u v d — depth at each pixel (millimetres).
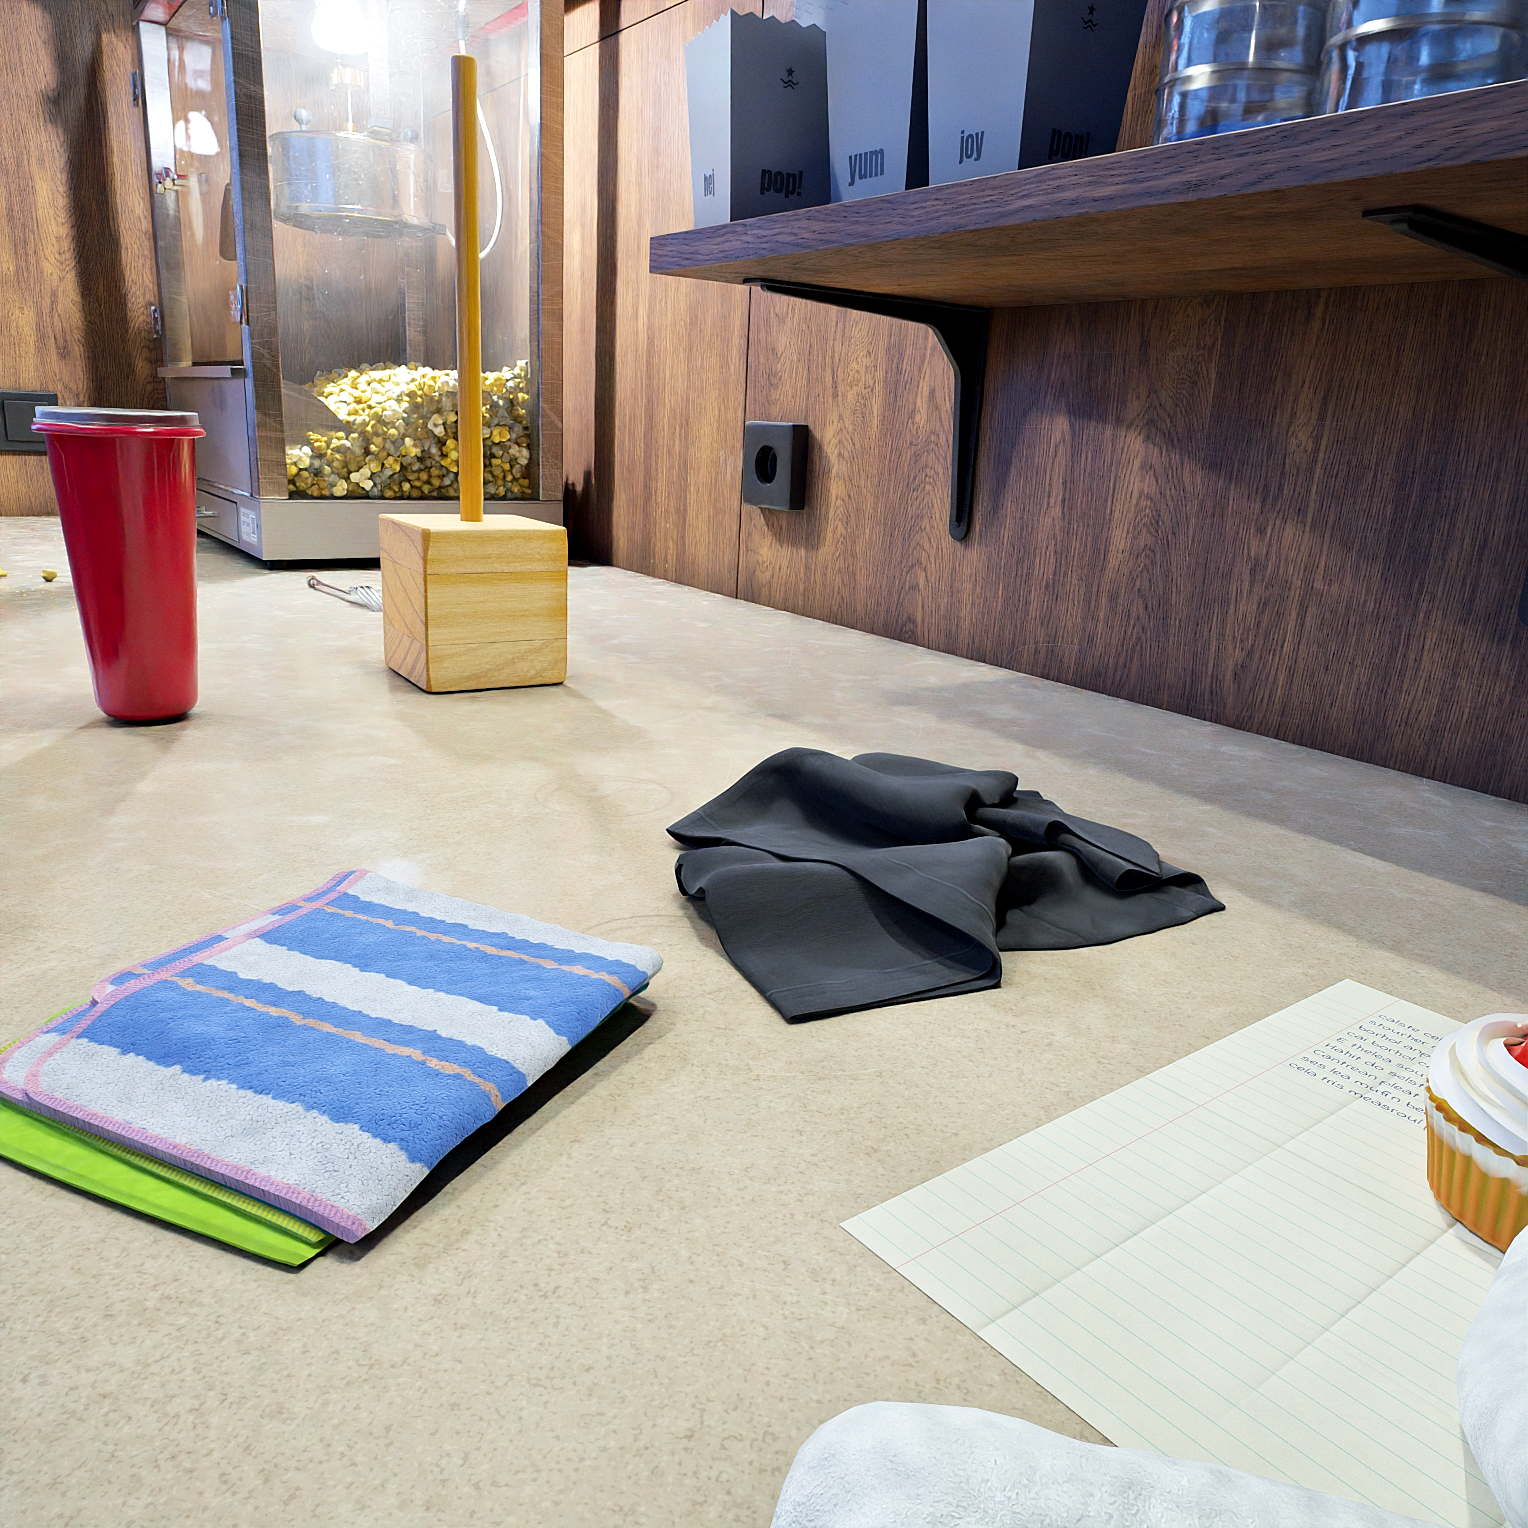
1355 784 708
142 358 1799
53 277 1711
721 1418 235
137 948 420
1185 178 500
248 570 1339
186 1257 272
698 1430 232
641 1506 216
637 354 1426
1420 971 456
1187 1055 384
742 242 756
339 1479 218
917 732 777
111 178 1720
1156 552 868
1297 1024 408
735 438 1283
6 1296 257
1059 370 920
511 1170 309
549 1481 220
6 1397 232
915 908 460
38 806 557
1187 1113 351
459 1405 235
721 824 550
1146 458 866
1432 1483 229
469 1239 282
